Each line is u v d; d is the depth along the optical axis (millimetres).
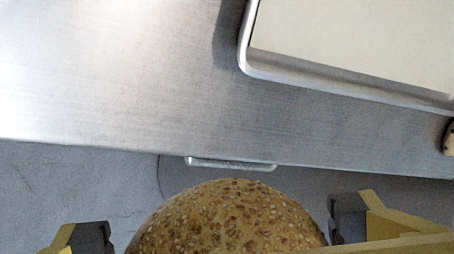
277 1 455
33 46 336
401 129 664
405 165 699
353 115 587
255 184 171
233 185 168
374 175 1110
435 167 759
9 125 341
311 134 549
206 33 421
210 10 417
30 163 1332
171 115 423
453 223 990
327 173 1162
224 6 425
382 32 568
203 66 429
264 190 169
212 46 429
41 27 335
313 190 1156
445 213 1005
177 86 419
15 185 1324
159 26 391
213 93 445
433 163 751
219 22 427
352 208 162
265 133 502
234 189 166
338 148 588
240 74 459
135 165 1545
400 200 1049
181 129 434
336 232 170
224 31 433
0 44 323
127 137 403
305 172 1192
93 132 382
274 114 502
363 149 621
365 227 161
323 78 518
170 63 408
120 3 366
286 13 466
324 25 504
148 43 390
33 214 1380
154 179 1606
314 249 126
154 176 1603
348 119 583
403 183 1075
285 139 524
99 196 1496
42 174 1363
